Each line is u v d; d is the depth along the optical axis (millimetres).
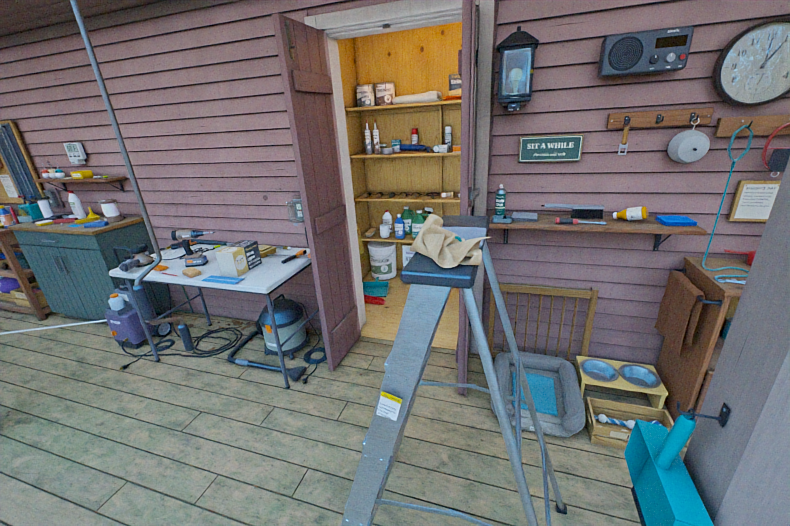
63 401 2178
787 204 501
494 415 1887
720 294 1466
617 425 1774
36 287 3612
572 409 1724
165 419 1992
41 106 2818
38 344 2813
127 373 2403
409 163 3366
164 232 2918
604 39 1505
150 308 880
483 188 1953
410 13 1745
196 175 2581
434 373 2227
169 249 2554
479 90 1778
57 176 2884
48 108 2799
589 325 1991
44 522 1488
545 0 1592
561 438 1730
